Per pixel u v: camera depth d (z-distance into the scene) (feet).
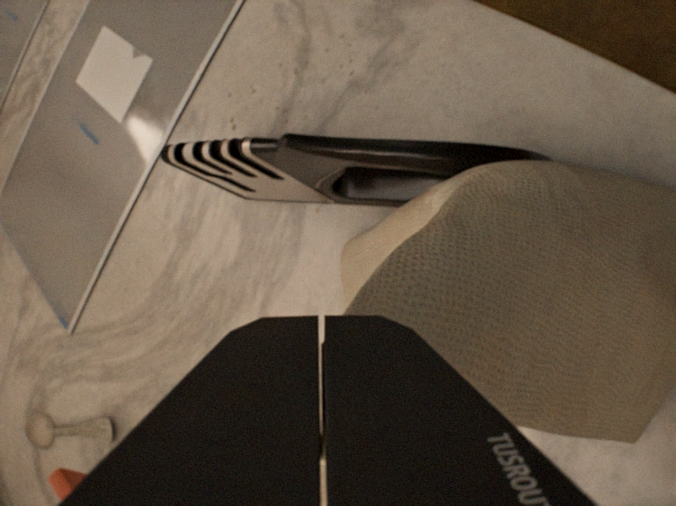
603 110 0.764
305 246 1.010
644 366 0.556
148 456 0.204
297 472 0.197
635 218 0.522
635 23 3.399
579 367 0.470
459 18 0.900
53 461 1.363
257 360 0.270
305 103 1.049
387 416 0.229
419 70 0.929
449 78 0.899
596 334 0.478
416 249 0.389
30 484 1.419
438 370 0.262
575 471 0.727
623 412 0.571
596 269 0.472
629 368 0.535
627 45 3.419
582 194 0.502
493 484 0.191
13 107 1.697
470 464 0.201
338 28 1.029
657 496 0.664
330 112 1.016
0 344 1.568
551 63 0.811
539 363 0.429
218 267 1.116
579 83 0.786
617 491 0.693
